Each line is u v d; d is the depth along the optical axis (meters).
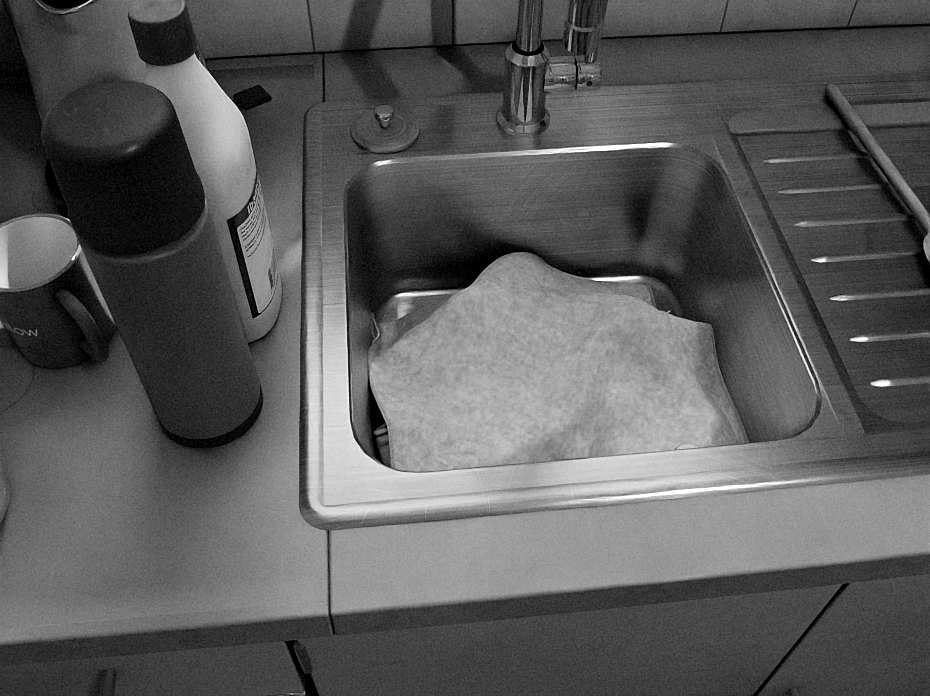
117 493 0.618
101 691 0.636
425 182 0.865
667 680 0.802
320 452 0.638
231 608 0.567
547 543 0.598
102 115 0.457
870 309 0.739
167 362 0.560
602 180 0.887
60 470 0.629
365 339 0.833
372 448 0.773
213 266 0.533
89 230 0.479
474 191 0.880
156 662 0.643
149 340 0.544
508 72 0.828
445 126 0.876
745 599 0.669
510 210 0.902
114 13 0.648
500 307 0.854
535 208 0.904
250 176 0.614
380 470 0.630
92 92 0.470
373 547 0.595
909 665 0.853
